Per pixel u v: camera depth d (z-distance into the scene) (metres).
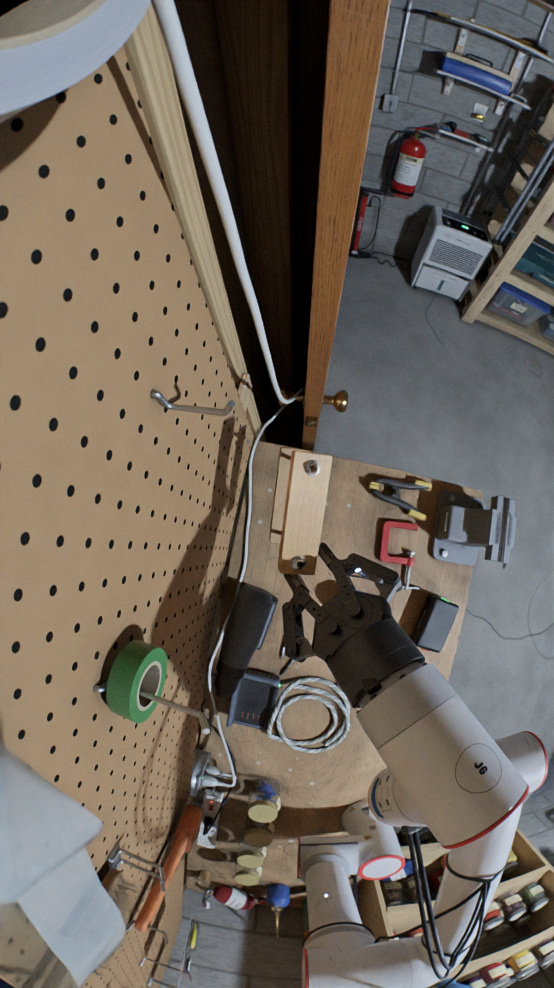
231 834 0.606
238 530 0.728
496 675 1.502
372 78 0.074
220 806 0.573
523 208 0.891
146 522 0.225
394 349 1.756
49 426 0.108
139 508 0.210
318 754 0.654
